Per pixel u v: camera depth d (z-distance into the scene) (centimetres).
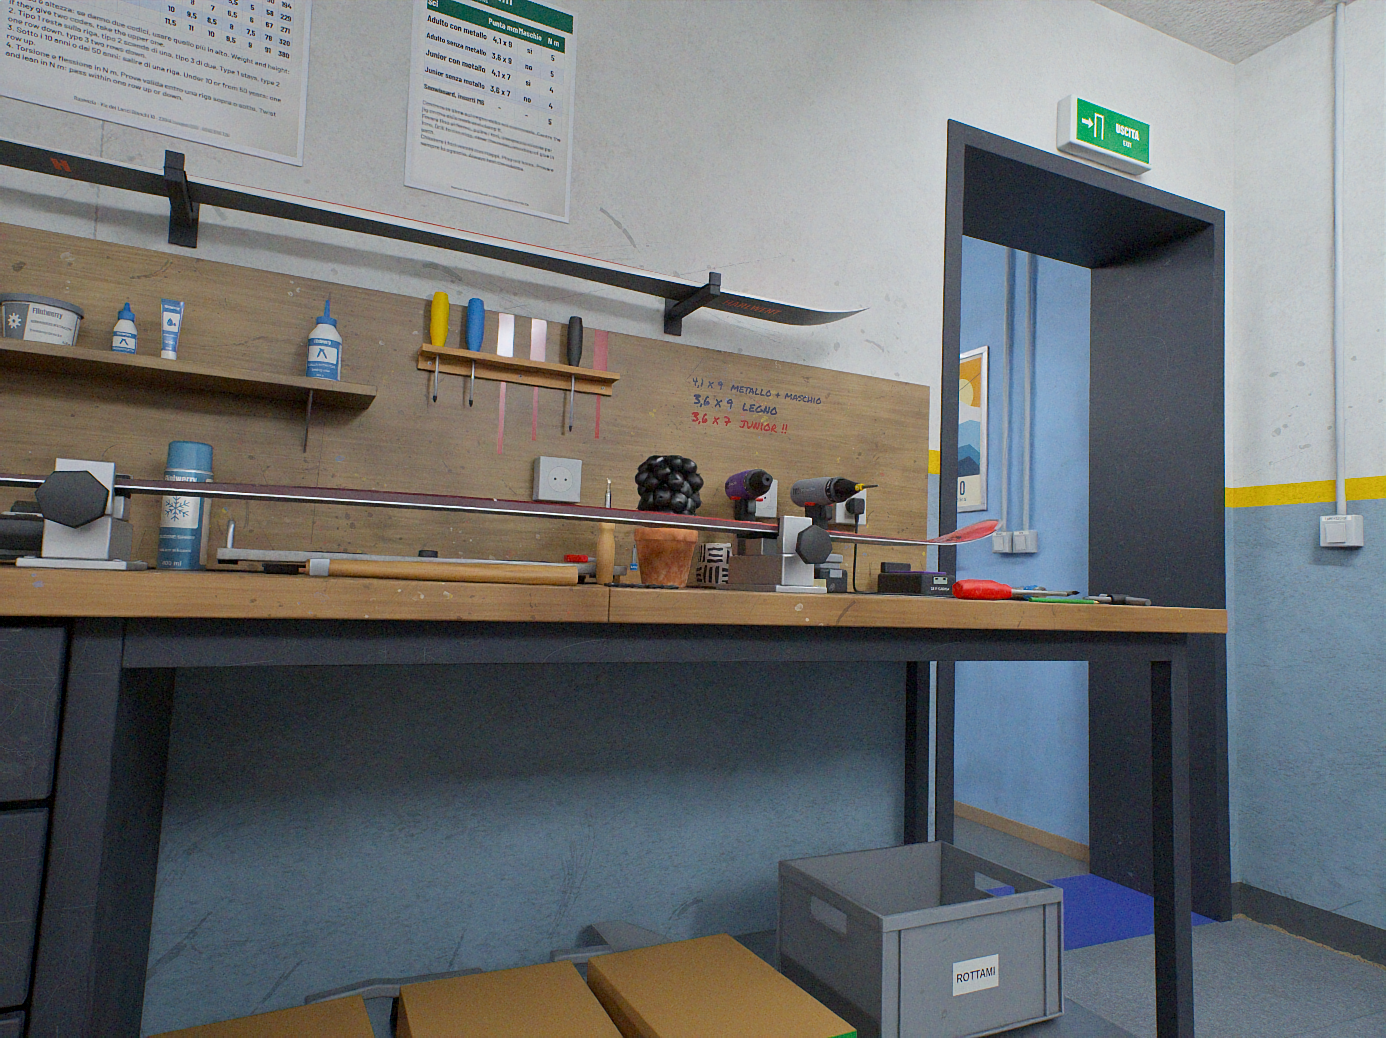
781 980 136.7
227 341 148.4
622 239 183.5
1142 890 276.9
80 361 129.7
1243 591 264.9
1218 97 275.4
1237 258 273.8
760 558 134.3
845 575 179.8
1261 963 228.0
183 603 80.4
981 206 262.6
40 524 111.0
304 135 157.1
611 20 184.9
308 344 147.5
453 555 163.0
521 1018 122.2
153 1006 141.0
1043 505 333.5
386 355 159.5
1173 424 277.3
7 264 136.0
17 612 75.1
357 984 142.0
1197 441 269.9
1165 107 264.0
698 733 185.5
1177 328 278.5
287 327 152.5
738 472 191.0
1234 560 267.9
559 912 170.4
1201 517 267.1
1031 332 344.7
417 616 89.3
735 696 189.9
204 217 149.5
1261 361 264.9
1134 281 293.5
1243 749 262.1
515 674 168.8
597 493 176.2
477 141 170.4
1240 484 267.8
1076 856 309.6
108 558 92.1
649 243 186.2
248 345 149.7
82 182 142.3
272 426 150.7
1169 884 146.0
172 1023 142.0
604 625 103.5
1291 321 258.2
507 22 174.4
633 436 180.4
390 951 156.6
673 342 185.6
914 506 212.4
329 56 159.7
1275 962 229.2
